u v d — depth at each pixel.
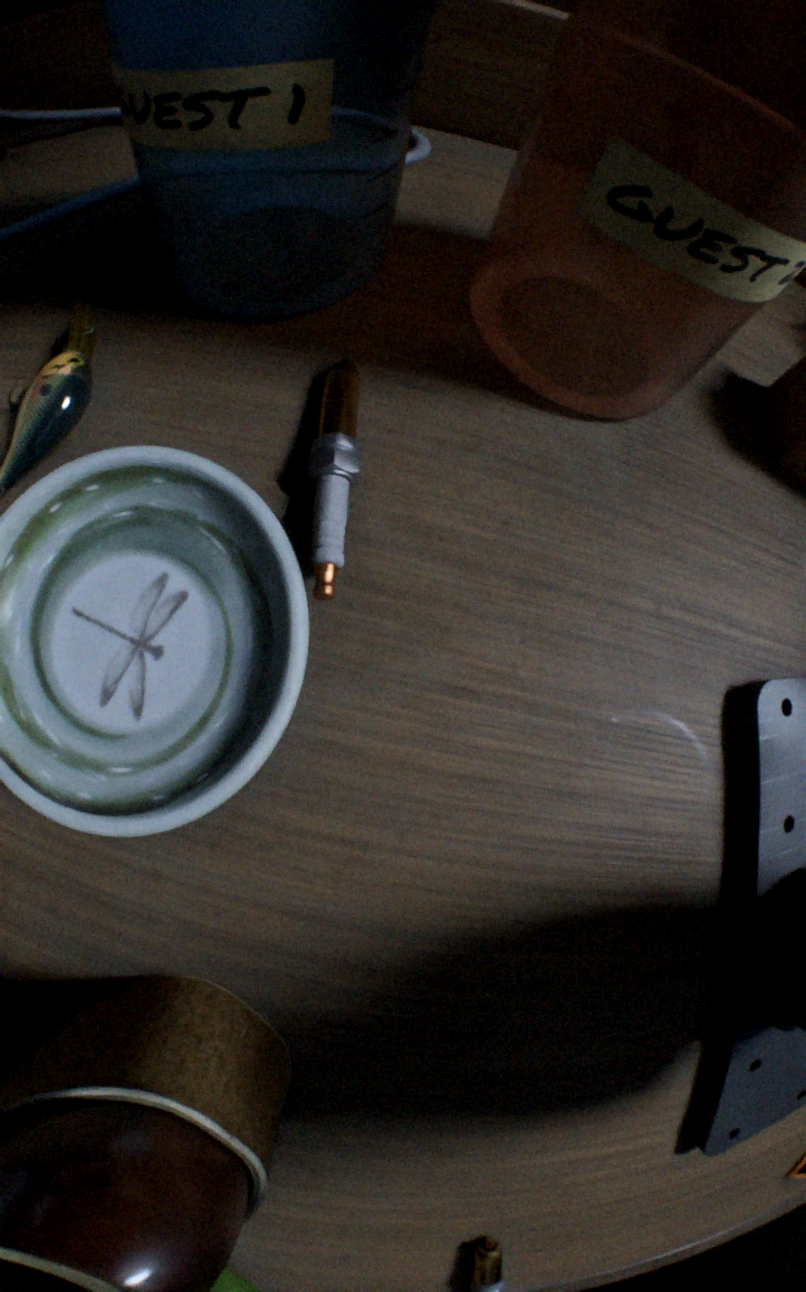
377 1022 0.117
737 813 0.144
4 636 0.114
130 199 0.167
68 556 0.124
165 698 0.122
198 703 0.122
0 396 0.140
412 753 0.136
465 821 0.134
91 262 0.157
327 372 0.157
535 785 0.138
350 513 0.148
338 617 0.141
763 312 0.205
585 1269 0.089
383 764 0.134
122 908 0.115
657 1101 0.118
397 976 0.121
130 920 0.115
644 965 0.130
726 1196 0.103
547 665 0.146
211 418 0.148
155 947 0.114
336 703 0.136
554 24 0.125
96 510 0.125
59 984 0.105
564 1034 0.122
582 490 0.160
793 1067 0.115
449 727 0.139
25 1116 0.052
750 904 0.130
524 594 0.150
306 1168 0.100
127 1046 0.076
